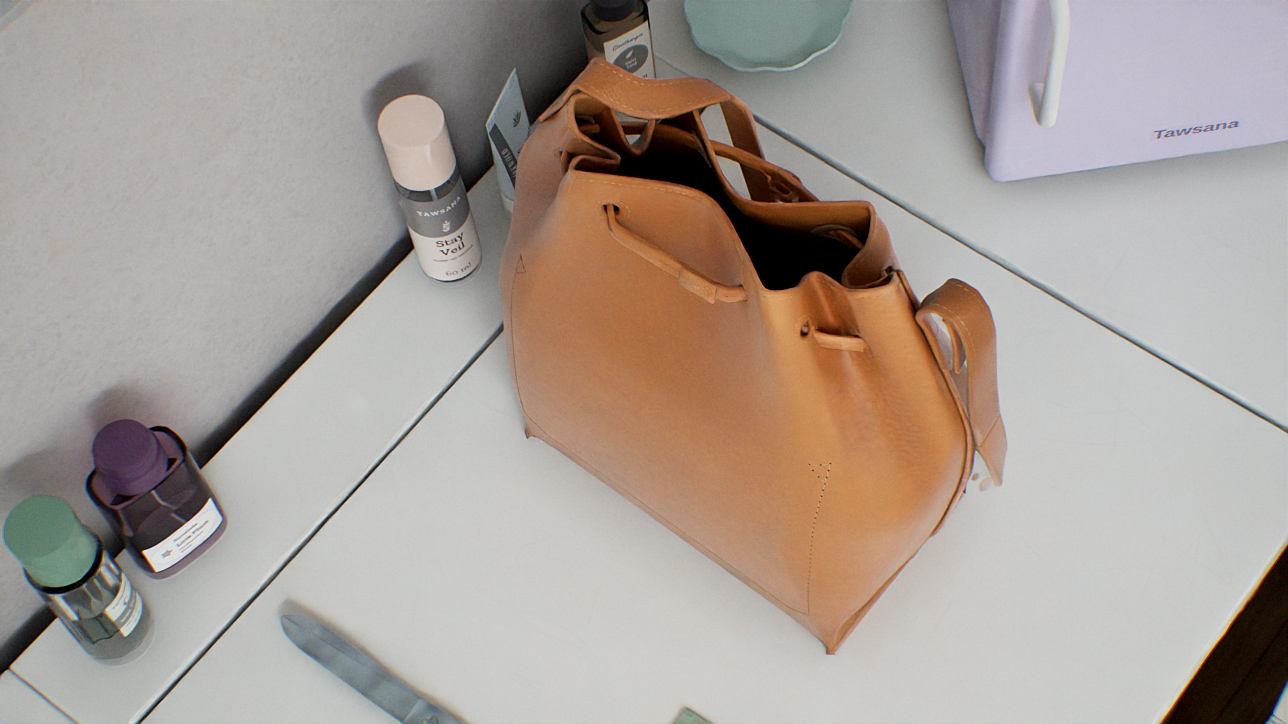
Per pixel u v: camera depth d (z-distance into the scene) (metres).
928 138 1.264
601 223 0.966
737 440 0.994
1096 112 1.181
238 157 1.102
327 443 1.195
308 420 1.203
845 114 1.277
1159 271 1.210
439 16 1.184
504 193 1.235
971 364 0.916
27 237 1.002
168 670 1.137
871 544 1.012
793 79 1.292
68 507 1.037
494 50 1.251
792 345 0.921
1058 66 1.089
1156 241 1.219
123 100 1.005
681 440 1.026
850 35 1.305
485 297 1.234
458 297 1.235
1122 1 1.100
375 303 1.237
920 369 0.935
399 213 1.262
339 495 1.179
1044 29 1.112
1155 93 1.172
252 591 1.155
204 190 1.093
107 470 1.071
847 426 0.961
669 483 1.066
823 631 1.091
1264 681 1.883
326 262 1.225
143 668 1.138
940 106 1.275
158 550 1.134
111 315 1.086
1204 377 1.177
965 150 1.258
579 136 0.973
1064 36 1.069
